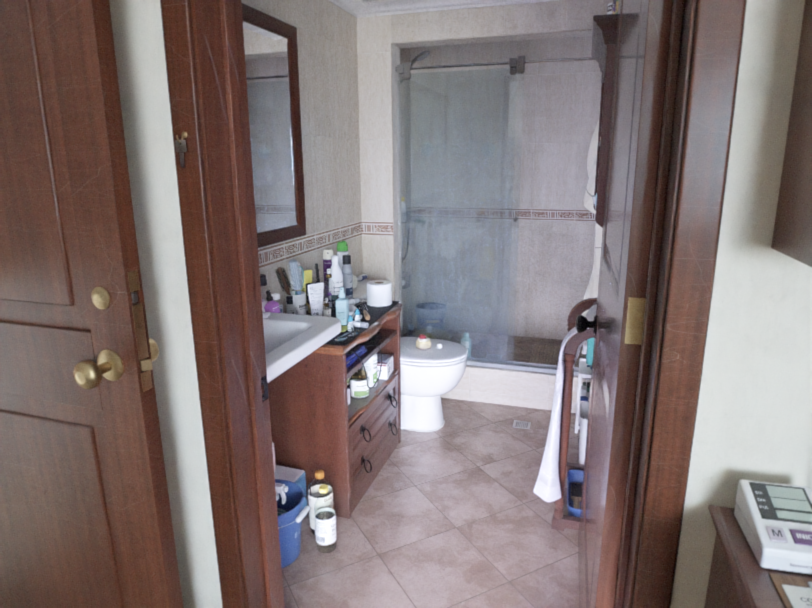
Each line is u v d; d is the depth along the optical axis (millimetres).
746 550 801
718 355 877
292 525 1922
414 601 1792
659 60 942
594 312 2077
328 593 1828
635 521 1018
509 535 2108
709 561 958
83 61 916
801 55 741
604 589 1200
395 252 3262
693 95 794
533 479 2480
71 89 936
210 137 1073
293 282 2369
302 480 2174
